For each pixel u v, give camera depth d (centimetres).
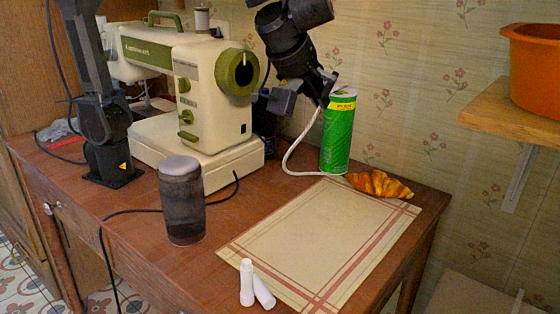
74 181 73.3
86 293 127.4
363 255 56.5
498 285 74.3
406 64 70.7
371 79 76.6
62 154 83.6
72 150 85.6
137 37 71.2
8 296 138.0
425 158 74.9
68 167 78.3
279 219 63.9
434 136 72.1
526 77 41.9
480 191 70.0
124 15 107.0
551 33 51.5
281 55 56.4
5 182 108.6
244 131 71.5
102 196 68.9
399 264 55.2
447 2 62.5
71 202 68.9
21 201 105.0
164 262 53.9
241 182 75.0
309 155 87.0
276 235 60.2
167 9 112.4
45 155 82.9
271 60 57.4
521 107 44.8
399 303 87.7
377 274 53.1
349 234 61.0
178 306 55.2
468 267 77.2
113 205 66.4
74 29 59.6
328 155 76.9
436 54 66.5
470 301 65.4
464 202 72.9
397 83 73.2
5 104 91.1
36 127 98.2
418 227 63.3
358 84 79.0
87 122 65.5
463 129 68.1
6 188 110.6
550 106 41.0
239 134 71.4
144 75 82.6
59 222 111.6
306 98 89.5
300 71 58.1
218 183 70.0
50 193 81.8
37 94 95.8
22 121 95.1
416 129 74.0
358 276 52.6
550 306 69.1
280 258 55.4
